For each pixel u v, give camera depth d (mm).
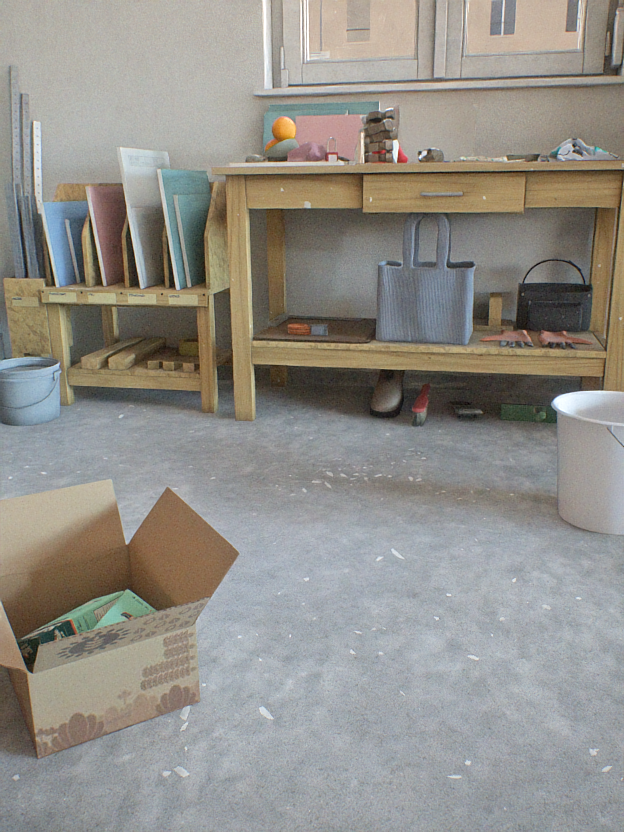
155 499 1926
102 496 1390
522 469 2104
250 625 1370
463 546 1661
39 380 2505
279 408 2702
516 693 1180
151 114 2873
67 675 1047
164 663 1120
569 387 2835
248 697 1177
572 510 1747
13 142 2947
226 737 1092
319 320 2786
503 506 1864
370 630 1351
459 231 2764
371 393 2885
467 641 1316
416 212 2254
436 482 2018
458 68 2695
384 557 1615
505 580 1517
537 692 1182
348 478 2052
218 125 2834
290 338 2463
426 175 2220
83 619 1237
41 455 2251
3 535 1300
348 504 1885
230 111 2812
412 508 1858
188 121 2852
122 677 1090
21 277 2675
